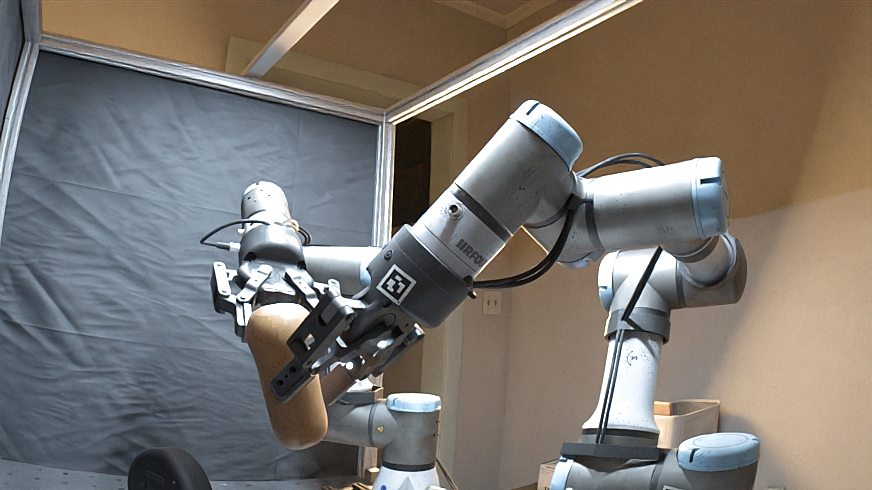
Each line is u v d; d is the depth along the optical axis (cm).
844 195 127.0
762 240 153.9
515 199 40.2
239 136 115.0
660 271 54.1
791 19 154.0
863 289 112.9
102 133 101.7
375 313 40.3
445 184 268.1
